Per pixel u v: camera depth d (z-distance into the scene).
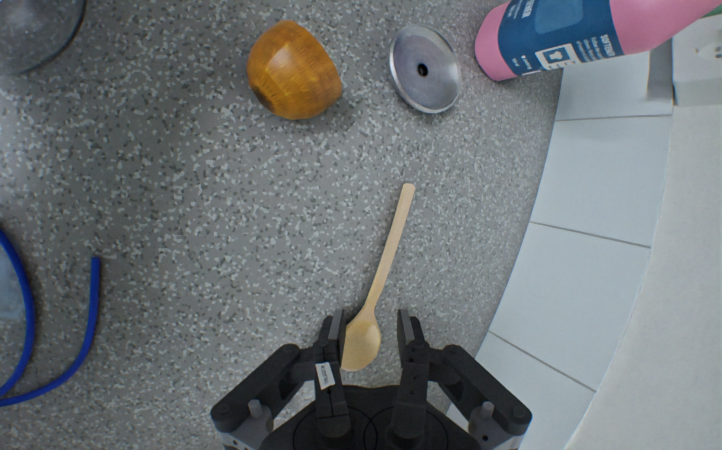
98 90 0.109
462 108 0.231
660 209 0.191
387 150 0.202
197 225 0.150
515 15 0.185
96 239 0.122
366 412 0.095
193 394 0.161
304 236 0.184
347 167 0.190
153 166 0.133
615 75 0.248
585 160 0.268
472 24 0.223
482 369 0.114
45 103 0.095
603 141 0.252
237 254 0.165
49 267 0.108
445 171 0.233
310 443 0.080
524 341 0.269
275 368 0.118
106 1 0.099
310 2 0.155
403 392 0.099
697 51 0.152
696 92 0.162
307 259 0.188
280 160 0.168
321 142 0.178
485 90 0.242
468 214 0.255
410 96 0.181
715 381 0.118
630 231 0.208
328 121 0.178
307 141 0.174
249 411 0.095
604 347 0.196
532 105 0.285
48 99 0.096
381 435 0.084
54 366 0.112
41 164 0.100
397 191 0.213
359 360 0.213
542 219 0.300
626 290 0.196
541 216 0.302
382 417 0.093
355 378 0.227
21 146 0.092
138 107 0.122
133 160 0.126
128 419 0.138
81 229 0.116
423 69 0.188
